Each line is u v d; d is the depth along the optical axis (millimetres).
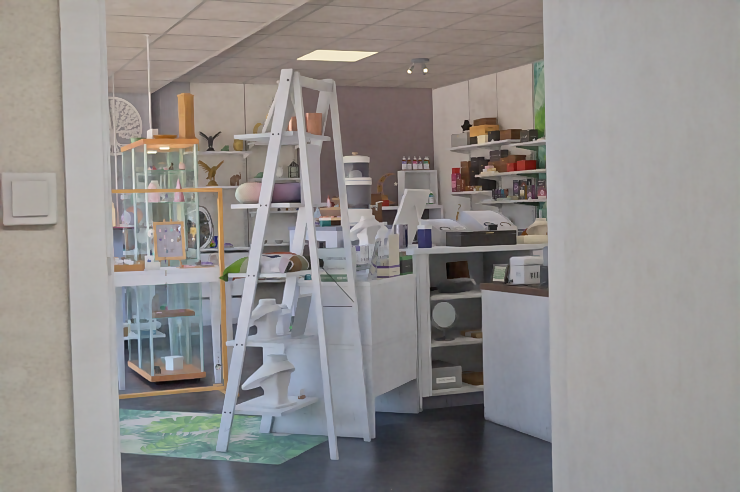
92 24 1636
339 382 5128
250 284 4781
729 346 1609
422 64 9737
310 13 7325
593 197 1903
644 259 1782
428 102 11969
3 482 1609
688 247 1683
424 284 5737
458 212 11430
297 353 5207
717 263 1625
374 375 5093
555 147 2069
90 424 1647
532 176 9949
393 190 11819
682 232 1694
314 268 4676
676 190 1703
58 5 1623
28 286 1618
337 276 5123
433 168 12011
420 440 5025
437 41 8690
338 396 5133
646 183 1770
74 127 1629
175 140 6905
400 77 10952
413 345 5622
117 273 6321
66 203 1627
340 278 5117
